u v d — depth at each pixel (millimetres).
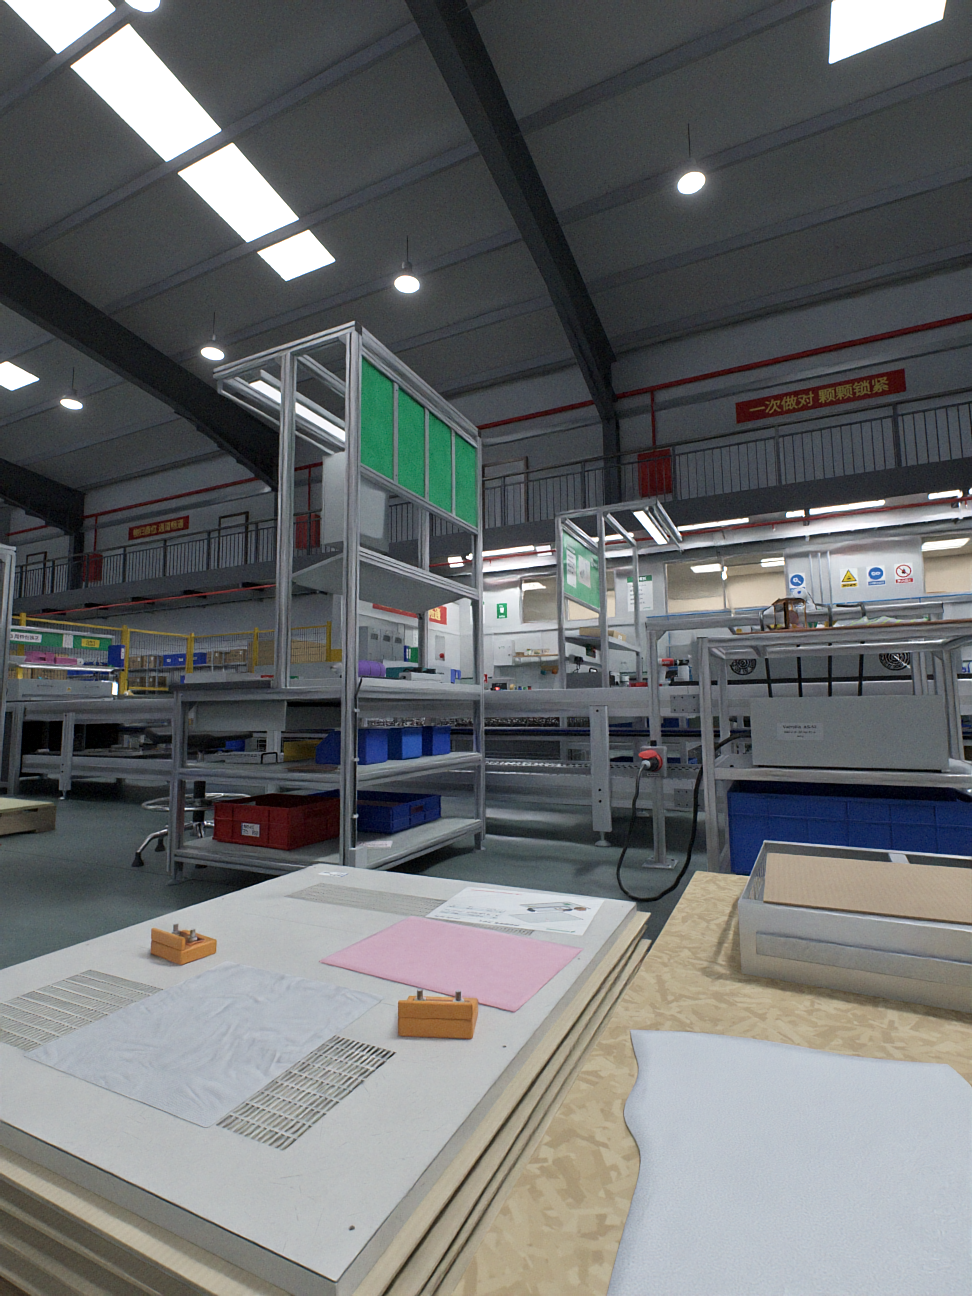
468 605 12025
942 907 775
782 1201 432
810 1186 445
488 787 3237
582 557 4878
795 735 1680
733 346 11625
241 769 2300
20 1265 556
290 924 1142
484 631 11807
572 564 4636
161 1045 730
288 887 1382
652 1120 518
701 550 10234
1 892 2273
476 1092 636
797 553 9610
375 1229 469
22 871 2573
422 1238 518
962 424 9969
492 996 842
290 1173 527
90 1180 540
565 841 3039
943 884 876
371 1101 623
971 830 1560
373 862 2129
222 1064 690
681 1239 402
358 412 2192
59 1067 687
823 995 743
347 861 2012
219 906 1252
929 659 2481
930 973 709
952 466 8301
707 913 1042
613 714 2991
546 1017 793
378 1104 618
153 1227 500
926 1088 557
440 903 1256
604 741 2956
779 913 793
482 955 983
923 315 10340
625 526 10158
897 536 9058
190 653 10076
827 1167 463
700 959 853
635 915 1238
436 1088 643
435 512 2667
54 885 2358
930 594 8855
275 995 856
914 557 8944
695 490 11688
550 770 3748
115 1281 511
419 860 2688
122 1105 621
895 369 10446
